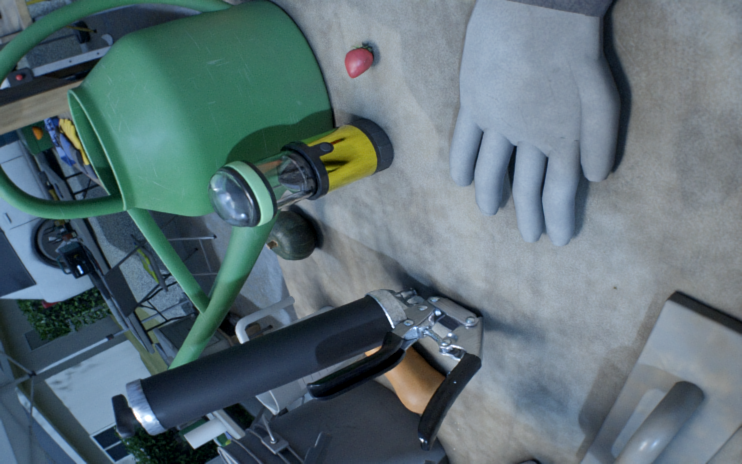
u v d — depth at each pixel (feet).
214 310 1.875
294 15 1.582
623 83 0.945
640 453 1.064
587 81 0.919
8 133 11.020
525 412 1.747
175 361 1.869
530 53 0.962
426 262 1.741
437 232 1.617
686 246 1.013
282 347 1.591
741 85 0.778
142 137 1.404
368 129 1.540
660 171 0.980
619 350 1.291
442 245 1.631
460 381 1.413
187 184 1.522
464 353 1.519
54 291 22.078
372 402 2.432
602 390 1.408
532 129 1.061
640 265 1.124
